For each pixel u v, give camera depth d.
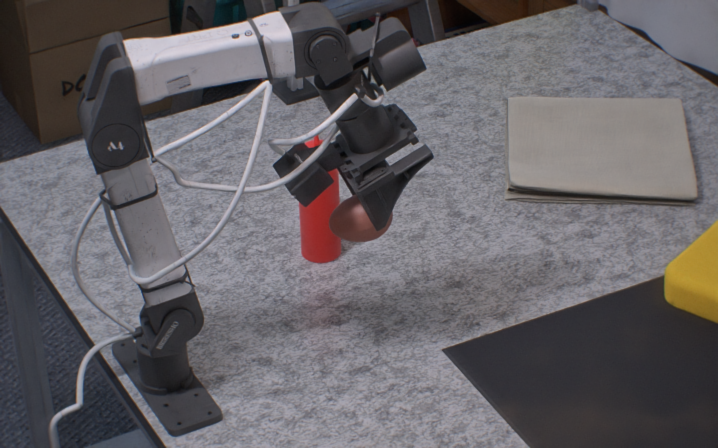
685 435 1.948
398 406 2.013
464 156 2.504
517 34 2.842
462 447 1.947
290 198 2.416
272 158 2.512
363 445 1.954
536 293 2.203
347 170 1.940
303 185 1.917
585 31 2.846
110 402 3.327
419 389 2.040
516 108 2.569
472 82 2.700
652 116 2.545
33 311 2.623
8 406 3.322
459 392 2.033
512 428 1.972
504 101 2.644
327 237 2.253
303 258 2.286
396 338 2.128
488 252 2.287
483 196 2.408
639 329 2.126
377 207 1.970
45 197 2.435
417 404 2.016
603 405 2.000
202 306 2.197
